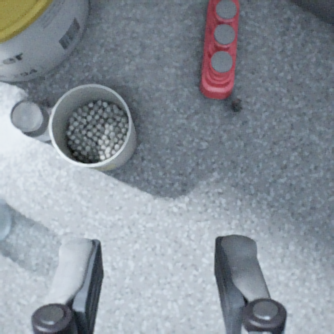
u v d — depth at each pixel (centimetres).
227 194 45.8
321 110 46.2
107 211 46.1
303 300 44.6
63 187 46.4
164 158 46.3
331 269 44.8
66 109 41.0
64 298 14.0
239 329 14.1
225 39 39.5
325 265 44.9
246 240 16.4
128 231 45.8
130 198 46.1
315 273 44.8
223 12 39.9
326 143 45.9
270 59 46.8
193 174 46.1
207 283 45.1
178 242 45.6
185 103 46.7
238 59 46.9
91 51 47.5
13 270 45.9
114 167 43.9
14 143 46.9
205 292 45.1
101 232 45.9
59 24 40.5
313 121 46.1
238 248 16.0
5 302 45.7
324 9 44.6
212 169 46.1
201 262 45.3
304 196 45.5
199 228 45.6
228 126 46.4
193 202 45.9
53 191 46.4
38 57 42.6
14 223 46.3
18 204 46.4
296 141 46.0
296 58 46.7
